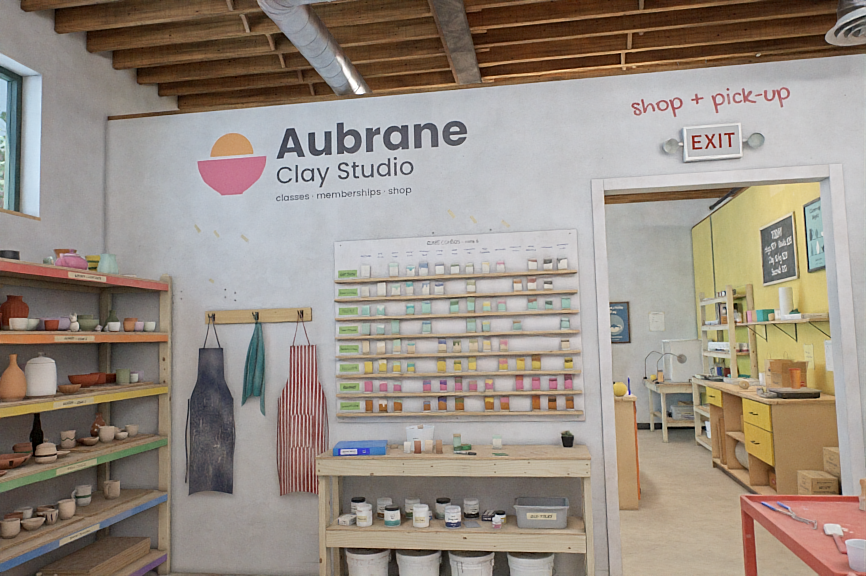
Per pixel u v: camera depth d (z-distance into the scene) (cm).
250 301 426.1
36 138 392.5
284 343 420.3
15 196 388.2
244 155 434.4
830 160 375.7
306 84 527.2
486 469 352.7
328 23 409.1
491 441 394.8
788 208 610.7
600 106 399.0
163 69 486.5
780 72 383.6
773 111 382.6
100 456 358.4
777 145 380.9
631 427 543.7
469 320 399.0
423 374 398.0
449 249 406.3
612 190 395.2
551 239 396.6
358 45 463.1
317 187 424.5
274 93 531.1
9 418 361.2
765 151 381.7
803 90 380.8
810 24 438.1
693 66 393.3
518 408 392.4
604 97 399.0
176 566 421.0
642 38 455.4
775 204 643.7
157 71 487.2
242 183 433.1
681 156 389.1
